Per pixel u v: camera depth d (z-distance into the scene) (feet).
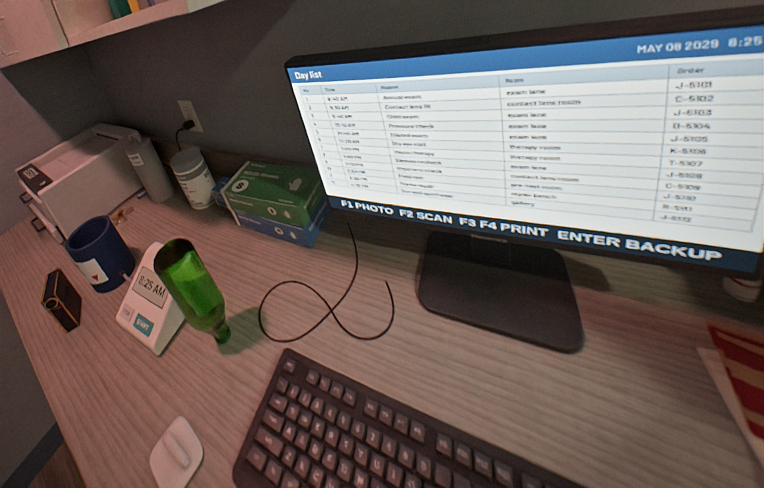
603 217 0.961
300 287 1.671
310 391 1.112
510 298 1.236
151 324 1.501
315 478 0.855
